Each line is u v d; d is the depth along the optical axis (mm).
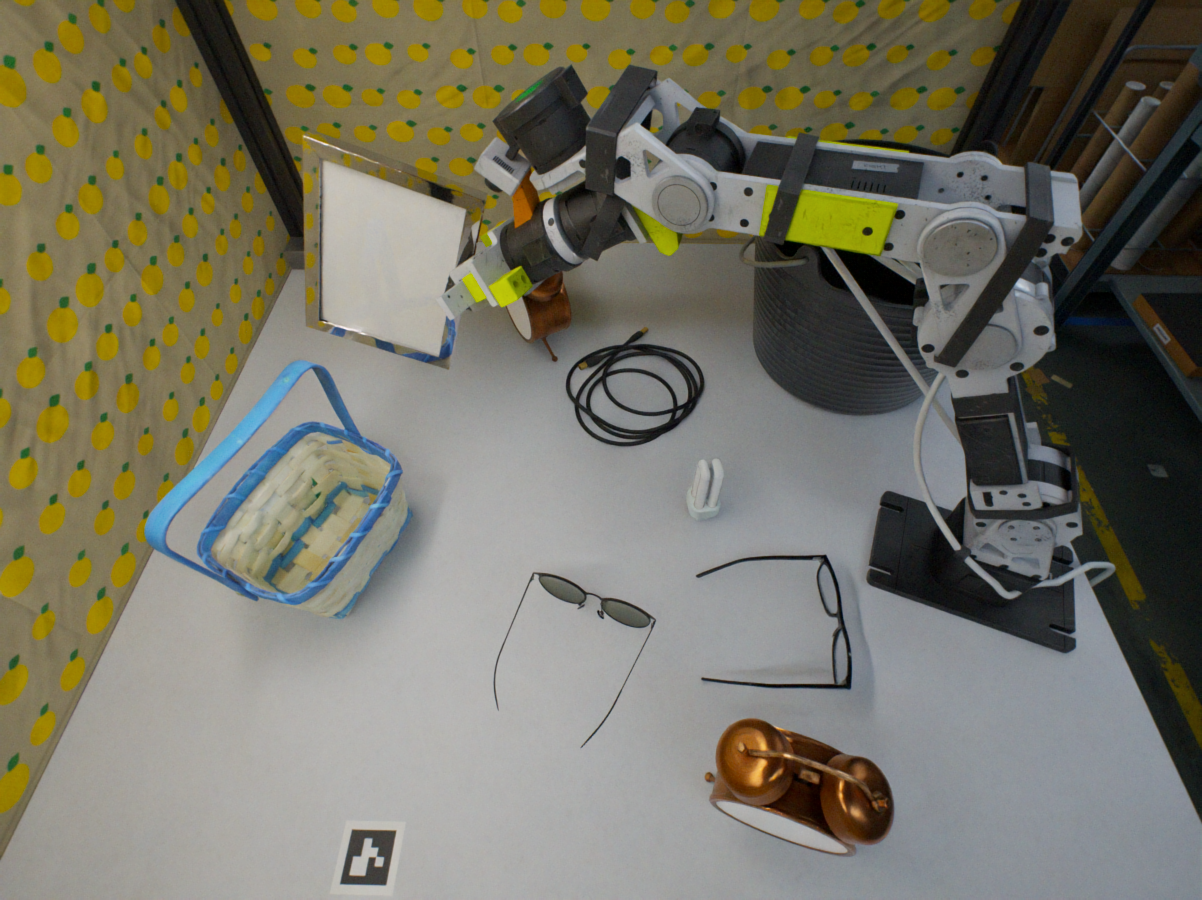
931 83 842
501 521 740
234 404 849
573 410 840
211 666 642
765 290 757
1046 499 538
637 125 412
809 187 406
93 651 640
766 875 535
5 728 548
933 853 544
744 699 620
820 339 719
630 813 563
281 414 838
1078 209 380
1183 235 2125
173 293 749
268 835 554
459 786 576
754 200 425
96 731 605
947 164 415
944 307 429
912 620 667
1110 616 1612
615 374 878
